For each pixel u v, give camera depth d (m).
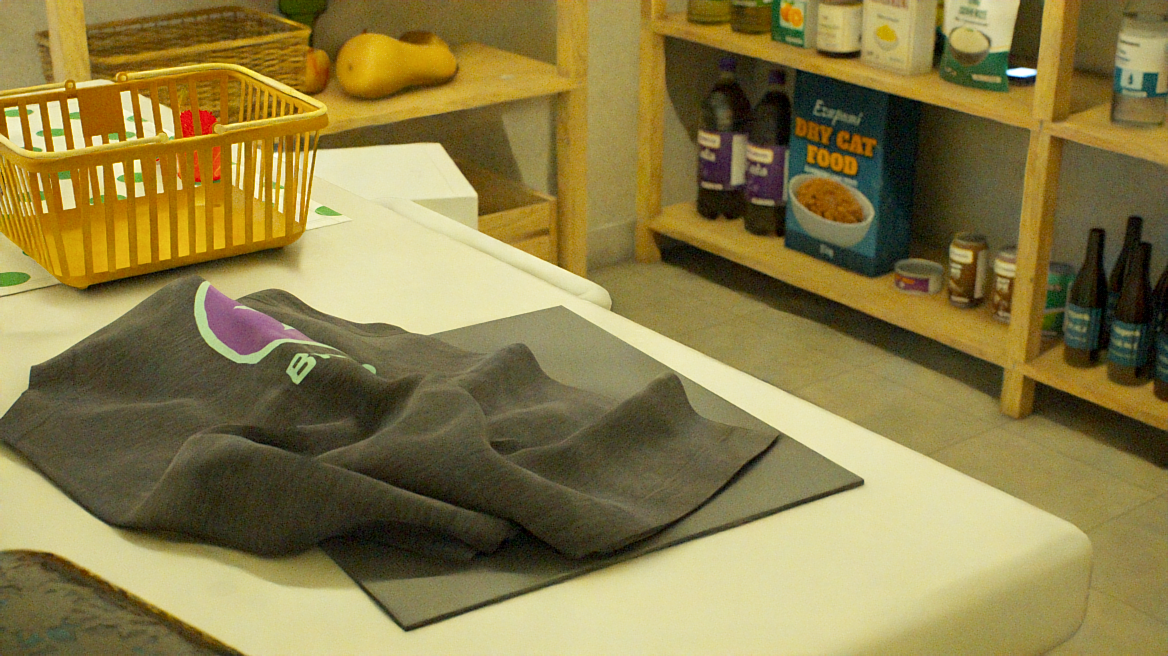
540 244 2.915
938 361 3.000
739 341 3.078
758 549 0.642
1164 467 2.618
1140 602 2.245
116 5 2.646
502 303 0.880
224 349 0.767
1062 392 2.879
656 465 0.696
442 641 0.581
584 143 2.882
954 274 2.951
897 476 0.700
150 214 0.882
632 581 0.619
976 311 2.952
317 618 0.594
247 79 0.997
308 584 0.615
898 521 0.664
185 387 0.751
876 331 3.129
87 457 0.704
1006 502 0.680
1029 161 2.635
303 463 0.627
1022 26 3.002
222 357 0.764
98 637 0.513
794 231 3.223
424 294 0.891
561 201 2.920
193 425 0.726
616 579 0.620
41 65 2.522
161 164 1.004
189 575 0.620
